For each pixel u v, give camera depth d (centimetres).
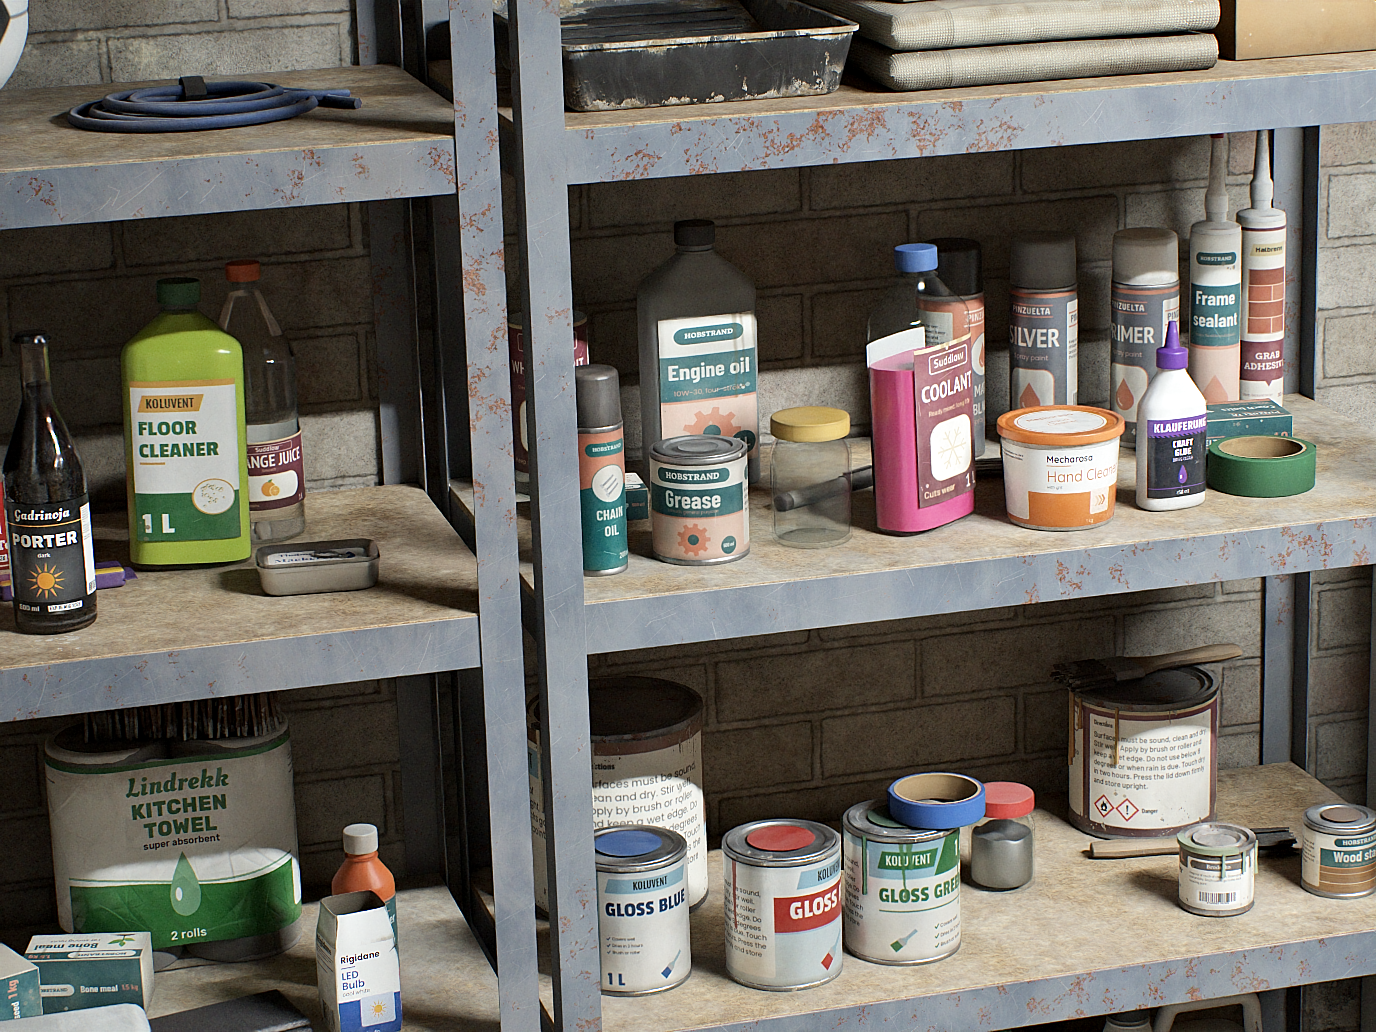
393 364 320.8
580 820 289.6
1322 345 348.1
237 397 294.6
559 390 278.9
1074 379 327.2
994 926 317.9
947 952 311.0
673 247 326.2
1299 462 309.3
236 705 308.4
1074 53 288.3
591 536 290.7
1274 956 312.6
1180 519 303.4
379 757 331.8
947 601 293.9
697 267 312.1
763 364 331.9
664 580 290.0
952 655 345.9
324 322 318.7
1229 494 310.9
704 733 340.6
